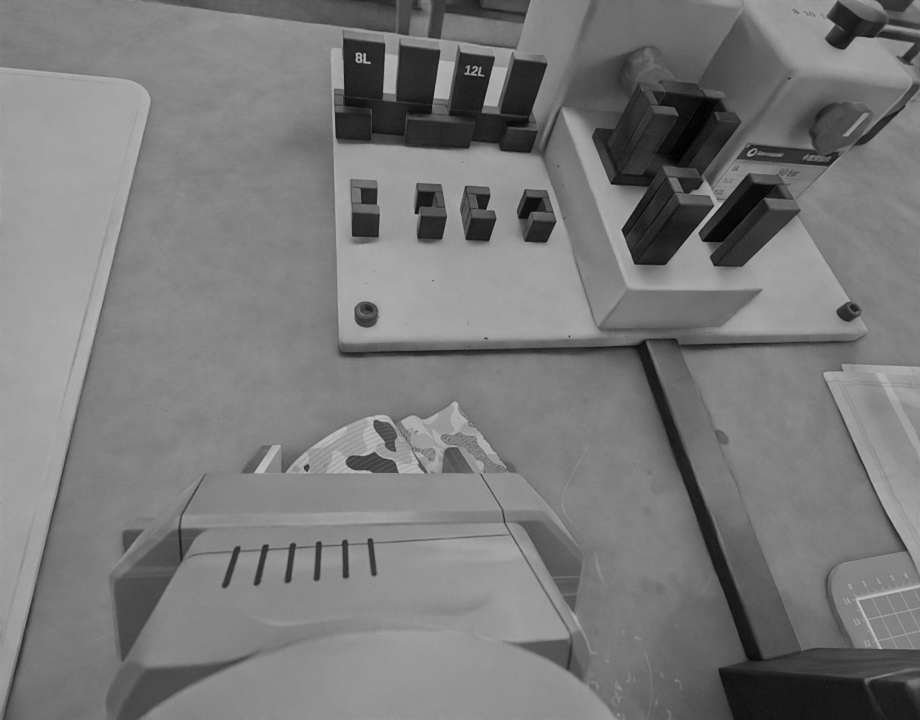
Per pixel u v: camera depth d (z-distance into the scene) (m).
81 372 0.239
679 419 0.282
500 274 0.307
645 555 0.252
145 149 0.318
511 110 0.346
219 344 0.263
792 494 0.287
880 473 0.303
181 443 0.234
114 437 0.230
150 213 0.295
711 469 0.270
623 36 0.301
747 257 0.282
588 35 0.298
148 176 0.308
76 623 0.194
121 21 0.375
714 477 0.268
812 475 0.296
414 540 0.114
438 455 0.233
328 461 0.189
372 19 1.990
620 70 0.321
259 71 0.378
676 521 0.265
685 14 0.295
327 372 0.267
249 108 0.356
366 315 0.269
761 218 0.253
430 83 0.320
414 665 0.058
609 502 0.262
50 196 0.284
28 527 0.204
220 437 0.239
